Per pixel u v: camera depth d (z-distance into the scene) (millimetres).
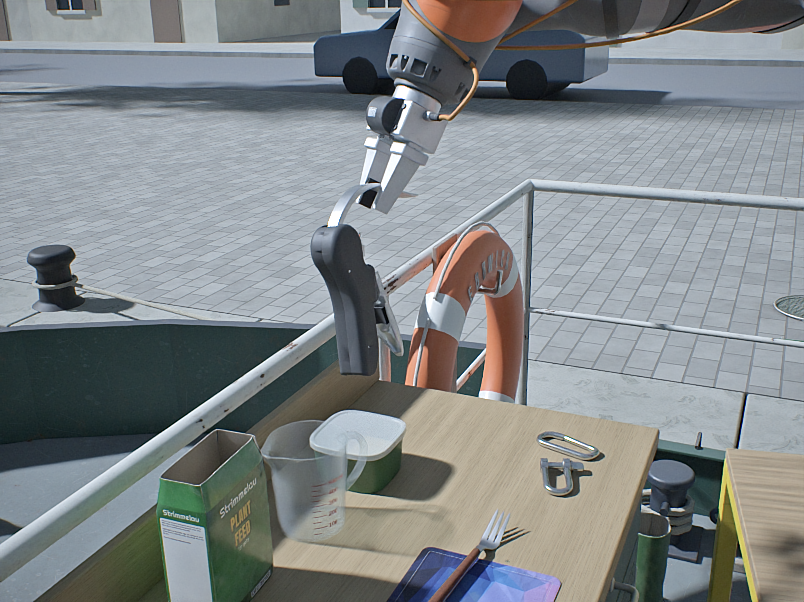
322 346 2965
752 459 1276
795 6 1019
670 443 2602
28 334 3000
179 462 948
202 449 991
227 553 946
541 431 1380
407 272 1735
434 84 941
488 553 1087
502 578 1039
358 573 1054
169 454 1099
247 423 3116
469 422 1412
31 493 2802
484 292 1872
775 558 1058
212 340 3021
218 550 928
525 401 2737
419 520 1156
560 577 1041
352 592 1022
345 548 1102
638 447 1327
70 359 3042
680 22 999
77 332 3010
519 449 1328
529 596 1007
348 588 1028
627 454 1308
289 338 2977
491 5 926
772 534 1103
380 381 1564
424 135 954
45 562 2462
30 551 903
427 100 957
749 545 1084
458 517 1161
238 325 2997
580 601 1000
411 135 945
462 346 2790
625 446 1331
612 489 1219
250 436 995
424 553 1087
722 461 2514
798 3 1000
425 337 1664
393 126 947
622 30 995
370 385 1536
